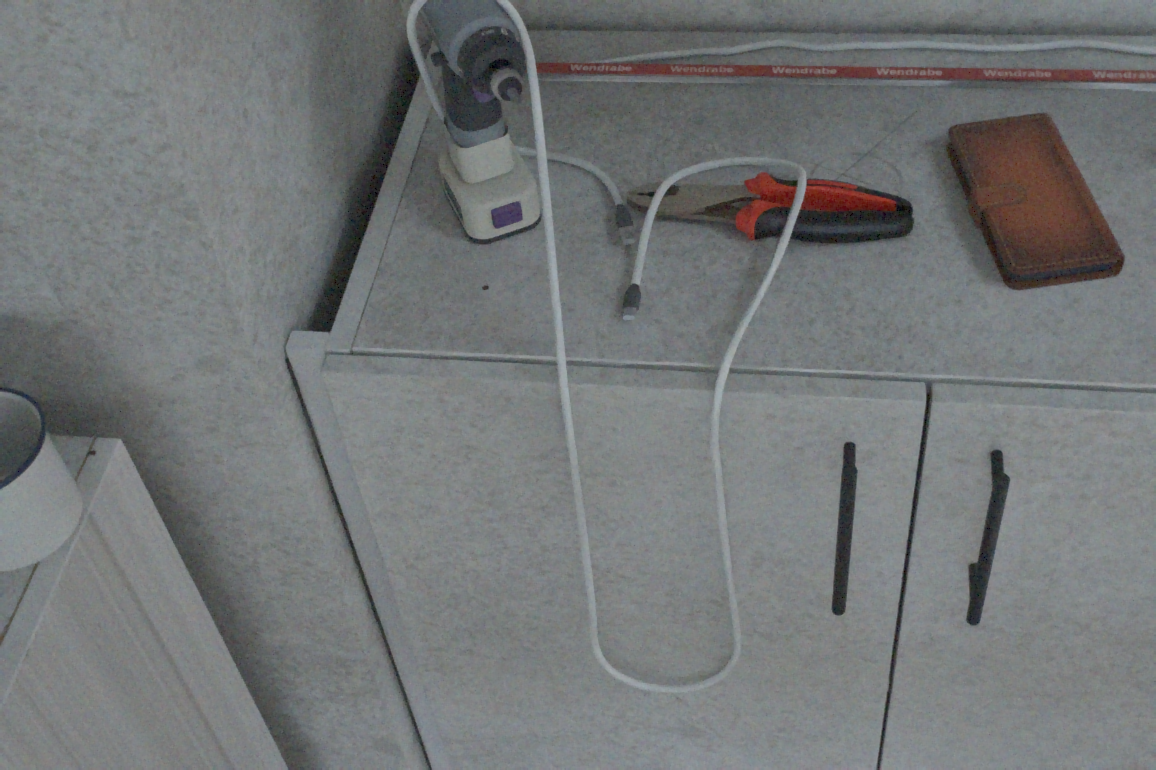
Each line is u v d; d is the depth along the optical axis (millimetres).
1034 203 1006
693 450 995
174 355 969
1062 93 1108
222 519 1110
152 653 1038
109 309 943
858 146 1089
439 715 1339
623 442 999
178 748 1090
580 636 1199
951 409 926
